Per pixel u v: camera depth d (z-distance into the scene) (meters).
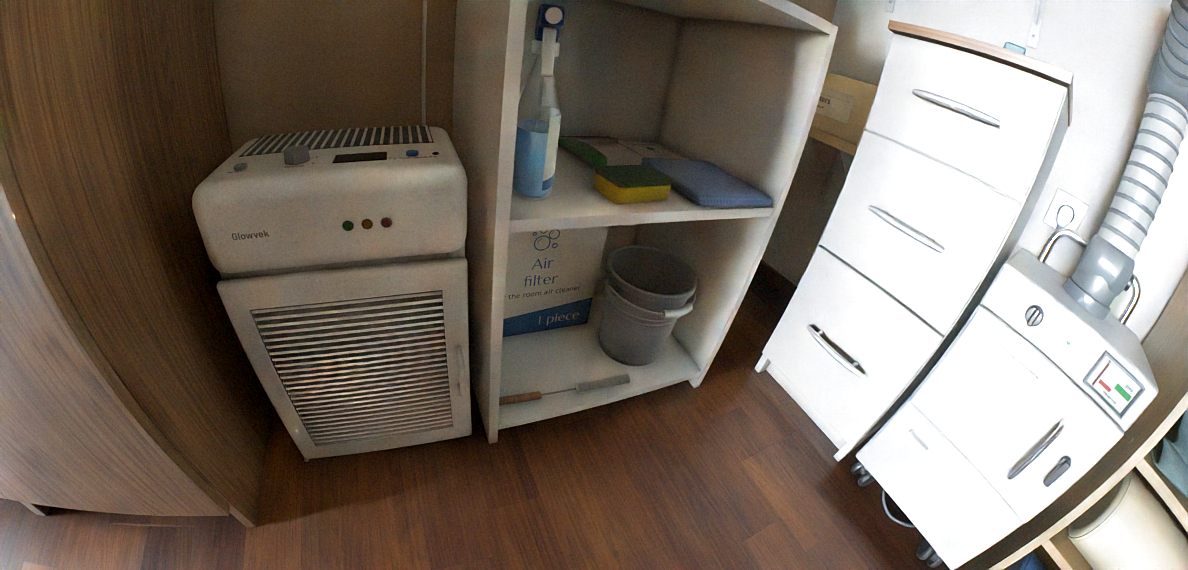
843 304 0.614
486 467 0.602
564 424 0.695
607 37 0.678
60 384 0.200
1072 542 0.172
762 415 0.734
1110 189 0.268
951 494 0.369
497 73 0.353
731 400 0.769
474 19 0.439
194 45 0.389
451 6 0.579
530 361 0.754
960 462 0.367
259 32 0.487
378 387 0.503
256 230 0.332
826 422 0.686
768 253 1.200
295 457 0.551
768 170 0.571
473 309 0.621
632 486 0.592
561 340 0.815
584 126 0.768
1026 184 0.293
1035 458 0.236
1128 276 0.178
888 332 0.526
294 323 0.403
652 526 0.530
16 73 0.115
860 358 0.579
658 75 0.755
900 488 0.461
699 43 0.668
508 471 0.600
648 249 0.793
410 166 0.375
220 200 0.304
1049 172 0.375
